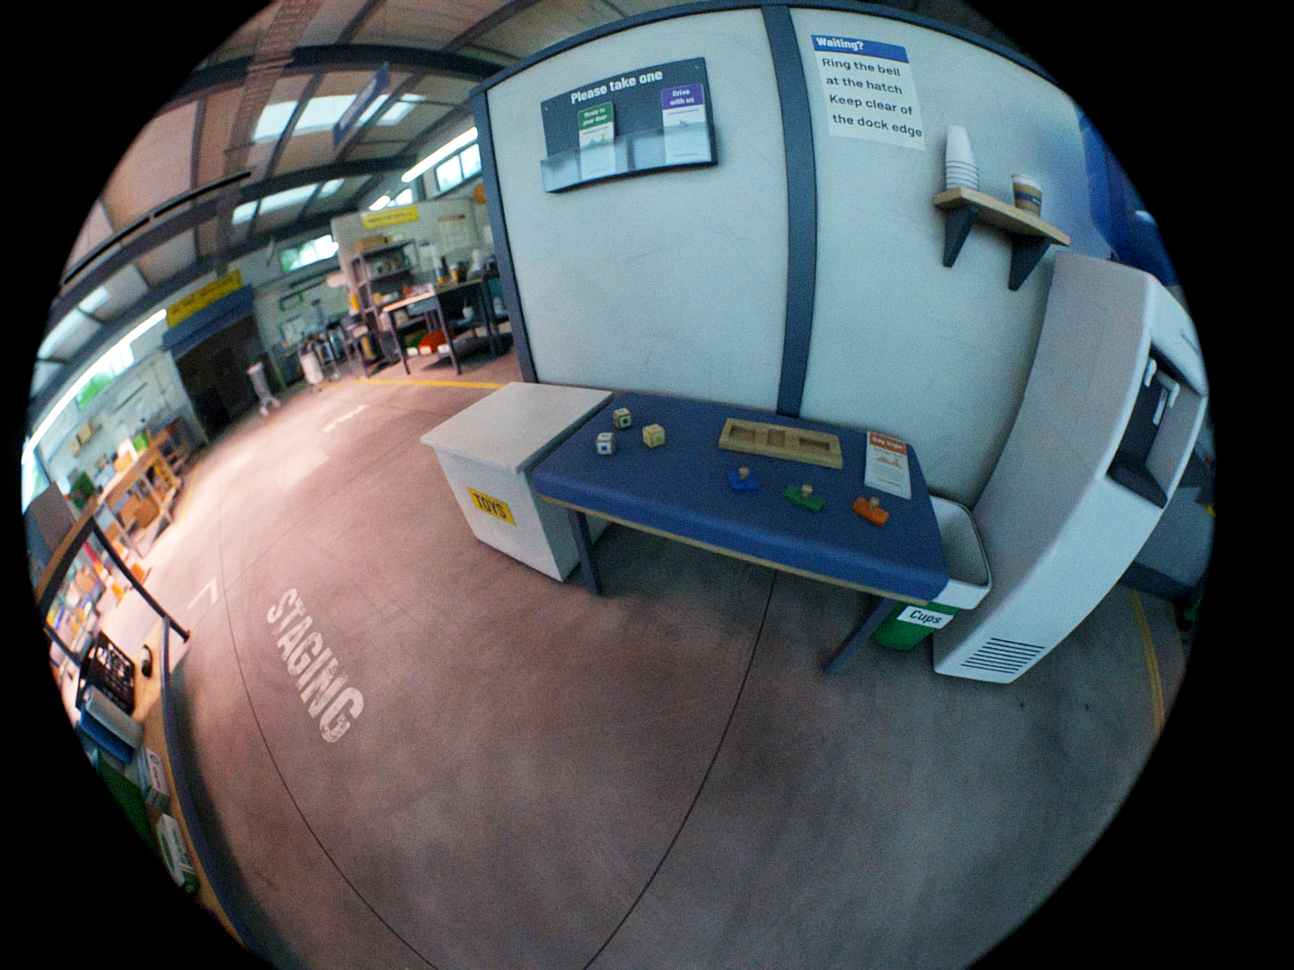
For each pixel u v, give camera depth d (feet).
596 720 2.170
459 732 2.086
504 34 4.825
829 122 1.156
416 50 3.894
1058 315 0.758
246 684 2.053
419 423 6.923
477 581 3.324
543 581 3.270
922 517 1.475
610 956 0.729
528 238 2.780
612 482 2.027
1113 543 0.534
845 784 1.460
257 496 5.539
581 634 2.775
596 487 2.019
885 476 1.738
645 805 1.639
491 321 10.102
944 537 2.113
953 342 1.618
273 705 1.960
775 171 1.595
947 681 1.755
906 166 1.086
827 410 2.502
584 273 2.795
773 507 1.711
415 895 0.942
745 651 2.470
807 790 1.513
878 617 1.622
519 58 6.448
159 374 8.415
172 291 7.144
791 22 0.631
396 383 10.359
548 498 2.341
